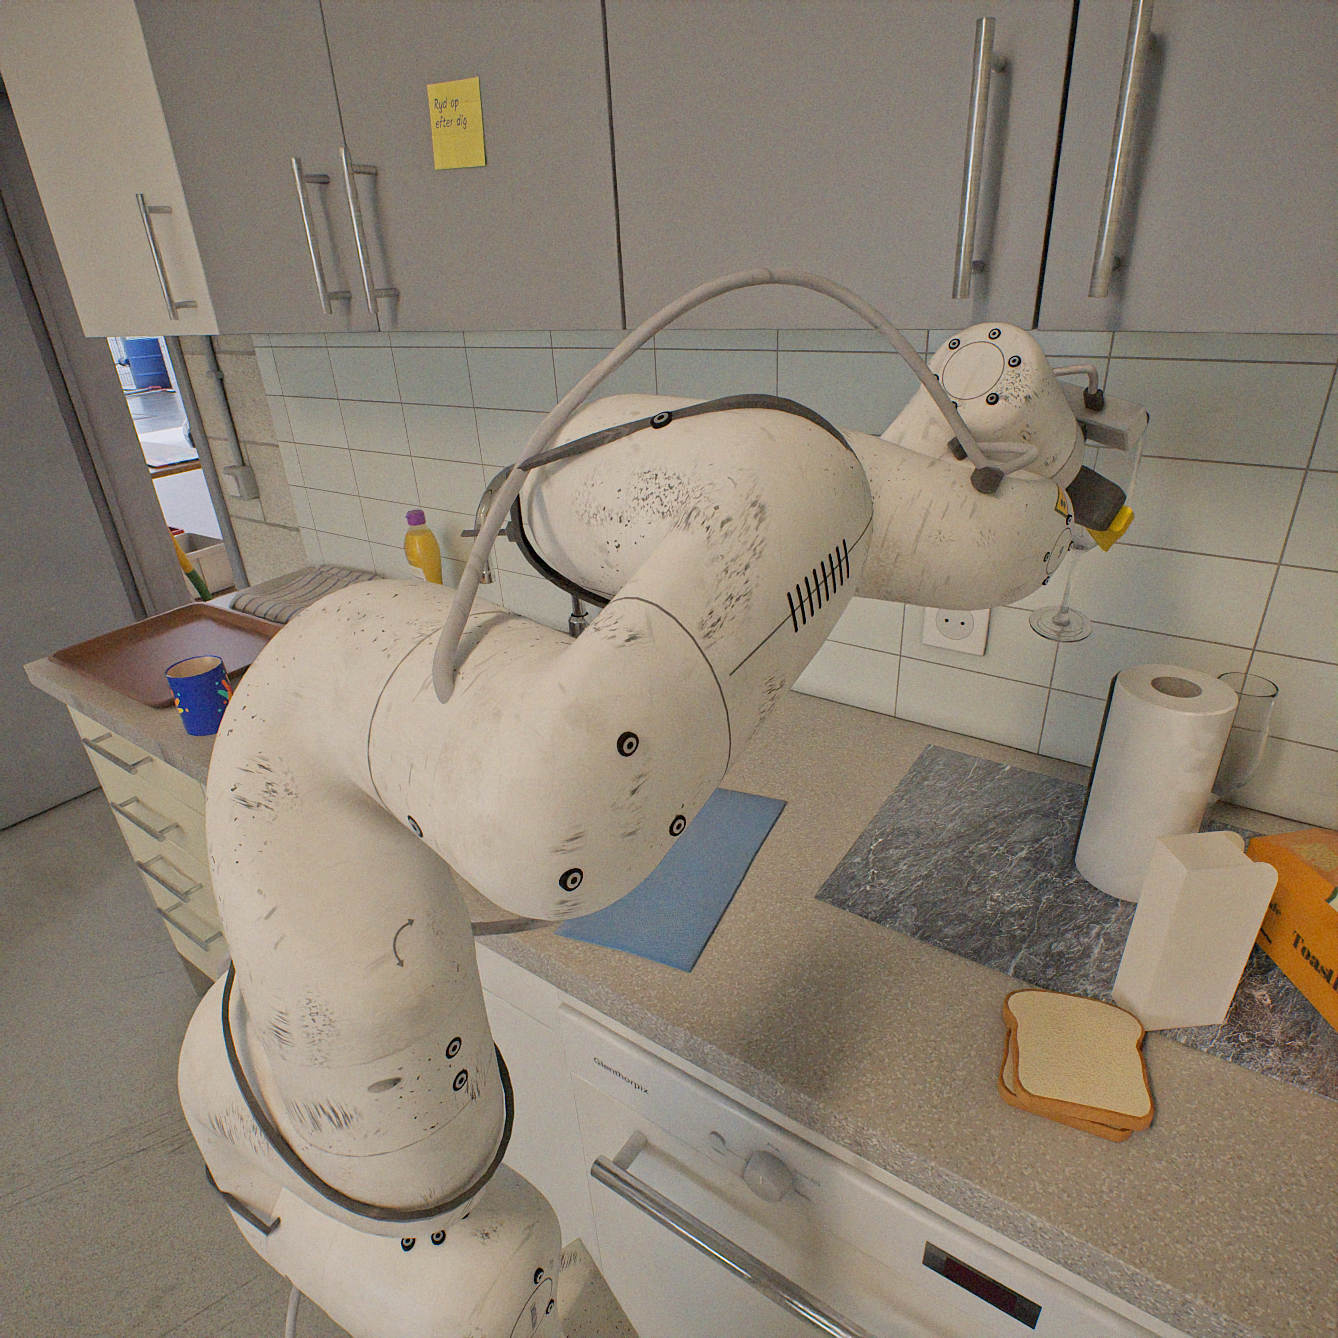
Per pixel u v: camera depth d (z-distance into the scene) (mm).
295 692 288
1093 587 961
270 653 297
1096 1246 543
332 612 297
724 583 242
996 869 882
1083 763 1054
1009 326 476
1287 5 460
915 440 500
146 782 1484
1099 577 953
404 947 284
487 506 1145
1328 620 838
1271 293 518
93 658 1517
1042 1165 595
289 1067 287
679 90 684
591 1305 612
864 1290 731
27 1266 1401
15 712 2543
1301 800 921
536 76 754
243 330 1182
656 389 1200
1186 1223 552
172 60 1037
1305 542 823
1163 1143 604
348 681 271
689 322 767
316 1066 281
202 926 1660
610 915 849
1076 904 829
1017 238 588
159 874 1693
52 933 2162
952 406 380
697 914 845
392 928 284
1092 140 540
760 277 330
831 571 273
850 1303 754
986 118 569
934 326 645
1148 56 505
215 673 1219
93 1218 1476
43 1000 1953
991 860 896
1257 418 806
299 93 933
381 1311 358
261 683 290
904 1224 651
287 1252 389
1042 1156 601
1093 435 592
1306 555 827
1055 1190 578
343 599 302
